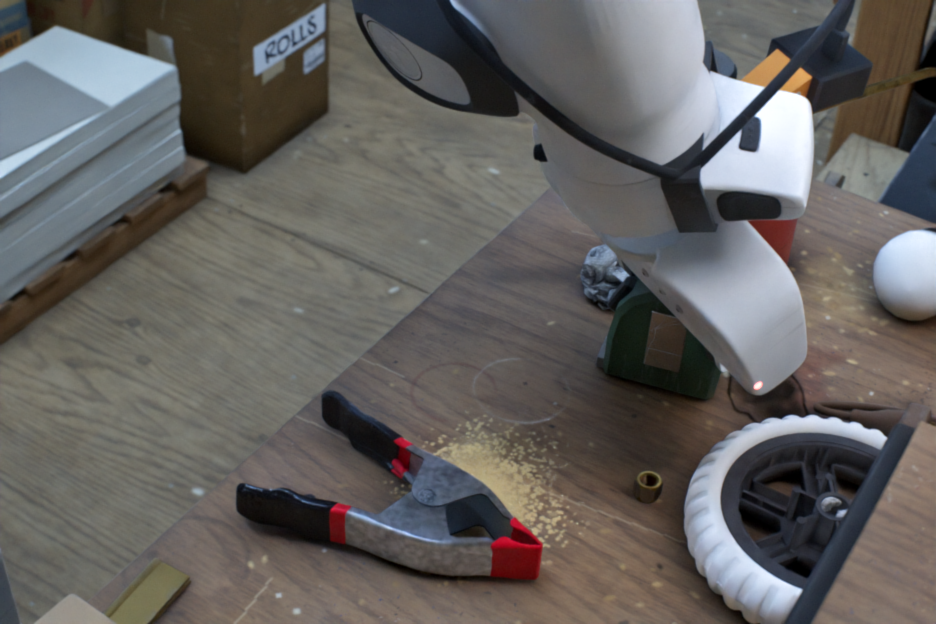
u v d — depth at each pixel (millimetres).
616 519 738
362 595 686
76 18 2566
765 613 666
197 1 2447
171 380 2147
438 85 634
